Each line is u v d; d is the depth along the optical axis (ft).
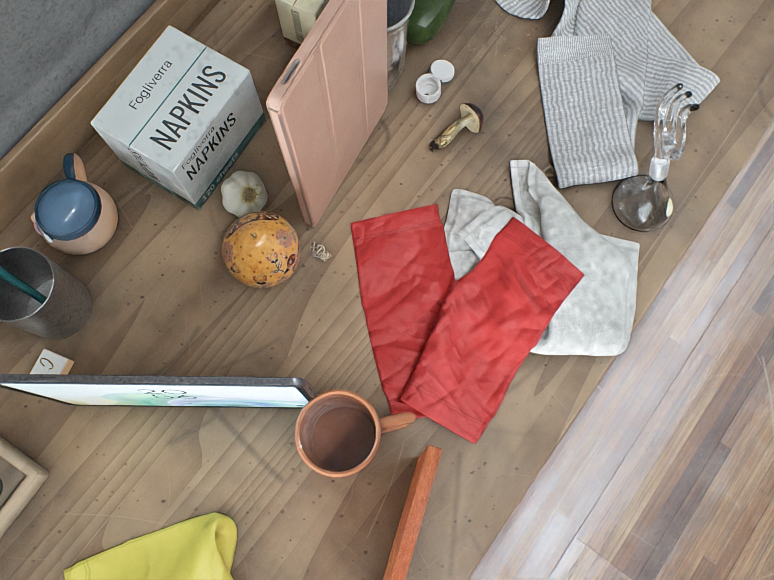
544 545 5.059
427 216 2.563
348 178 2.610
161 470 2.332
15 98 2.285
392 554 1.988
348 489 2.316
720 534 5.081
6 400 2.392
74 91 2.446
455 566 2.254
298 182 2.170
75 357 2.432
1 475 2.302
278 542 2.273
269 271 2.320
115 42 2.500
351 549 2.267
